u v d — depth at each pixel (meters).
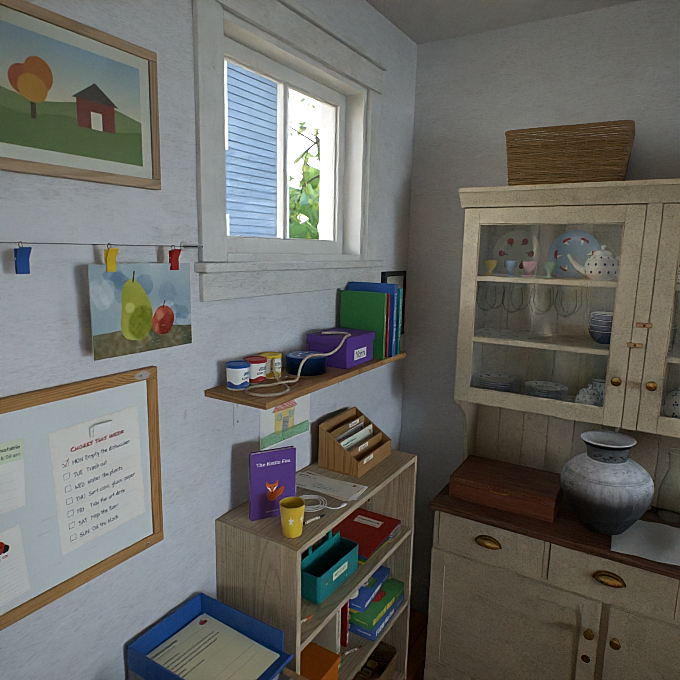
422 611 2.717
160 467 1.329
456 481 2.120
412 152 2.430
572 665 1.905
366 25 1.973
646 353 1.781
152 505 1.326
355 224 2.108
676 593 1.704
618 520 1.790
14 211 0.988
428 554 2.671
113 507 1.230
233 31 1.460
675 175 1.920
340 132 2.049
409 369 2.588
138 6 1.161
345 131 2.076
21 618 1.062
